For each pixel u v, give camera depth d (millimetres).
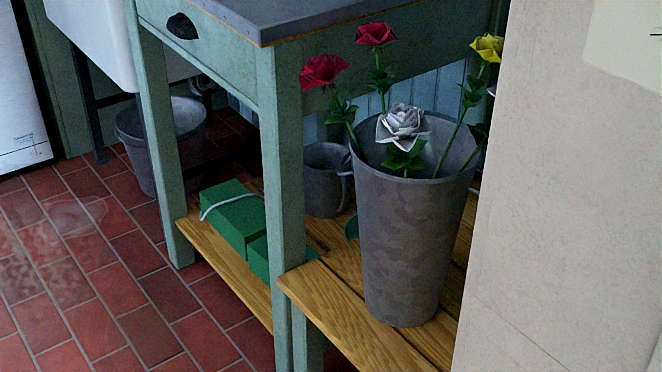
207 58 1242
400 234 1031
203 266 1916
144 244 1991
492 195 441
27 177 2261
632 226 353
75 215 2099
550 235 403
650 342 370
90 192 2196
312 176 1746
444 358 1126
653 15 299
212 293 1831
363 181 1015
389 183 974
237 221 1681
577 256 392
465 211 1447
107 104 2245
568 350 425
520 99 385
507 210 426
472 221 1419
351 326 1182
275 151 1140
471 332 503
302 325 1319
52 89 2198
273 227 1258
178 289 1842
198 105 2182
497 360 489
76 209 2123
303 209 1244
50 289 1839
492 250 451
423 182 955
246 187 1932
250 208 1723
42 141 2246
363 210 1057
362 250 1130
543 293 425
